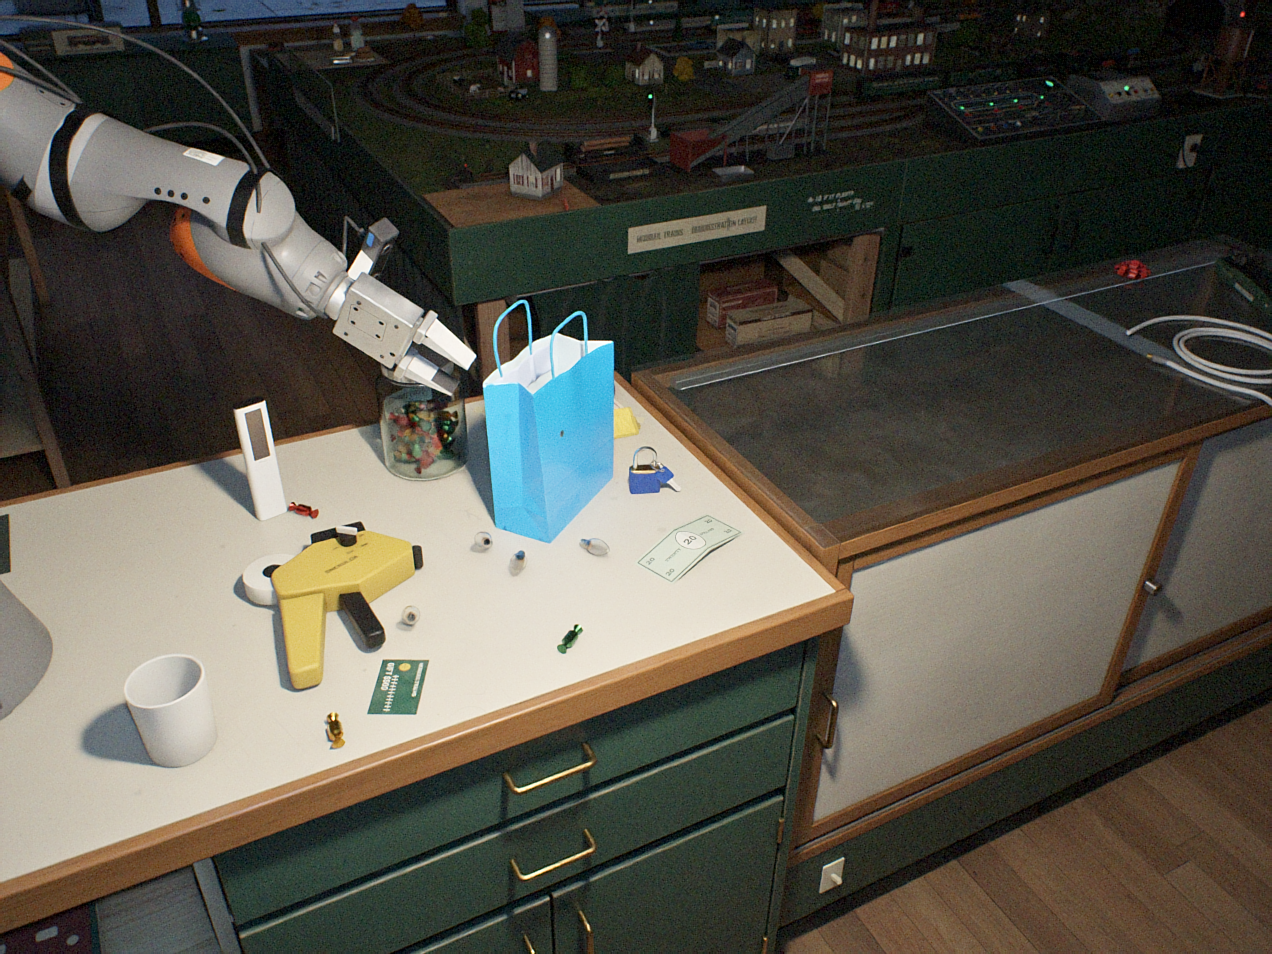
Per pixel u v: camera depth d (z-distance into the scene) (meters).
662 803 1.382
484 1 6.647
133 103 5.639
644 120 3.642
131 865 0.993
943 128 3.539
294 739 1.103
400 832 1.175
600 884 1.407
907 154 3.372
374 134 3.473
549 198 2.938
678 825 1.424
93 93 5.531
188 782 1.053
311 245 1.266
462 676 1.185
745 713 1.369
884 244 3.433
